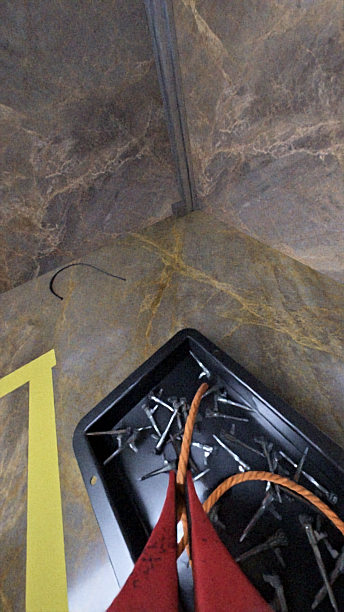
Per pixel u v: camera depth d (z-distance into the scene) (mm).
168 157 570
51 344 396
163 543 102
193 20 359
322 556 163
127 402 255
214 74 375
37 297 514
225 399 248
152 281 465
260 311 351
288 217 385
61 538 210
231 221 546
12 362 385
